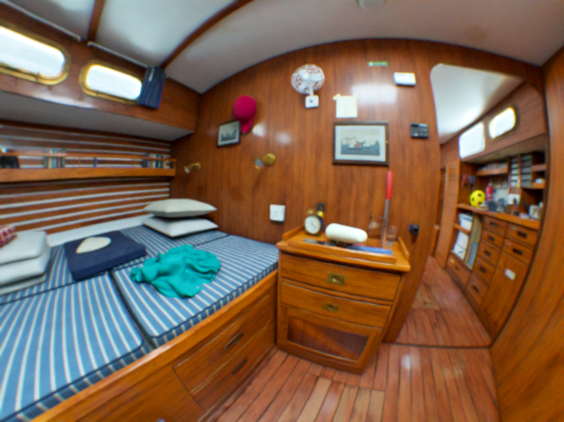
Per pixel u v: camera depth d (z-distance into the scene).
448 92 0.891
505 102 0.532
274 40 0.794
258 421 0.404
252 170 1.156
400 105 0.695
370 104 0.768
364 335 0.631
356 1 0.422
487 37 0.268
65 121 0.488
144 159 1.238
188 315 0.428
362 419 0.384
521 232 0.510
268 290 0.780
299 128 0.969
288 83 0.956
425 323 0.935
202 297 0.525
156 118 0.983
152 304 0.424
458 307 0.981
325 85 0.857
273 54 0.943
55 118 0.404
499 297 0.598
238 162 1.205
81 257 0.462
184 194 1.582
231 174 1.248
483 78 0.523
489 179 1.293
